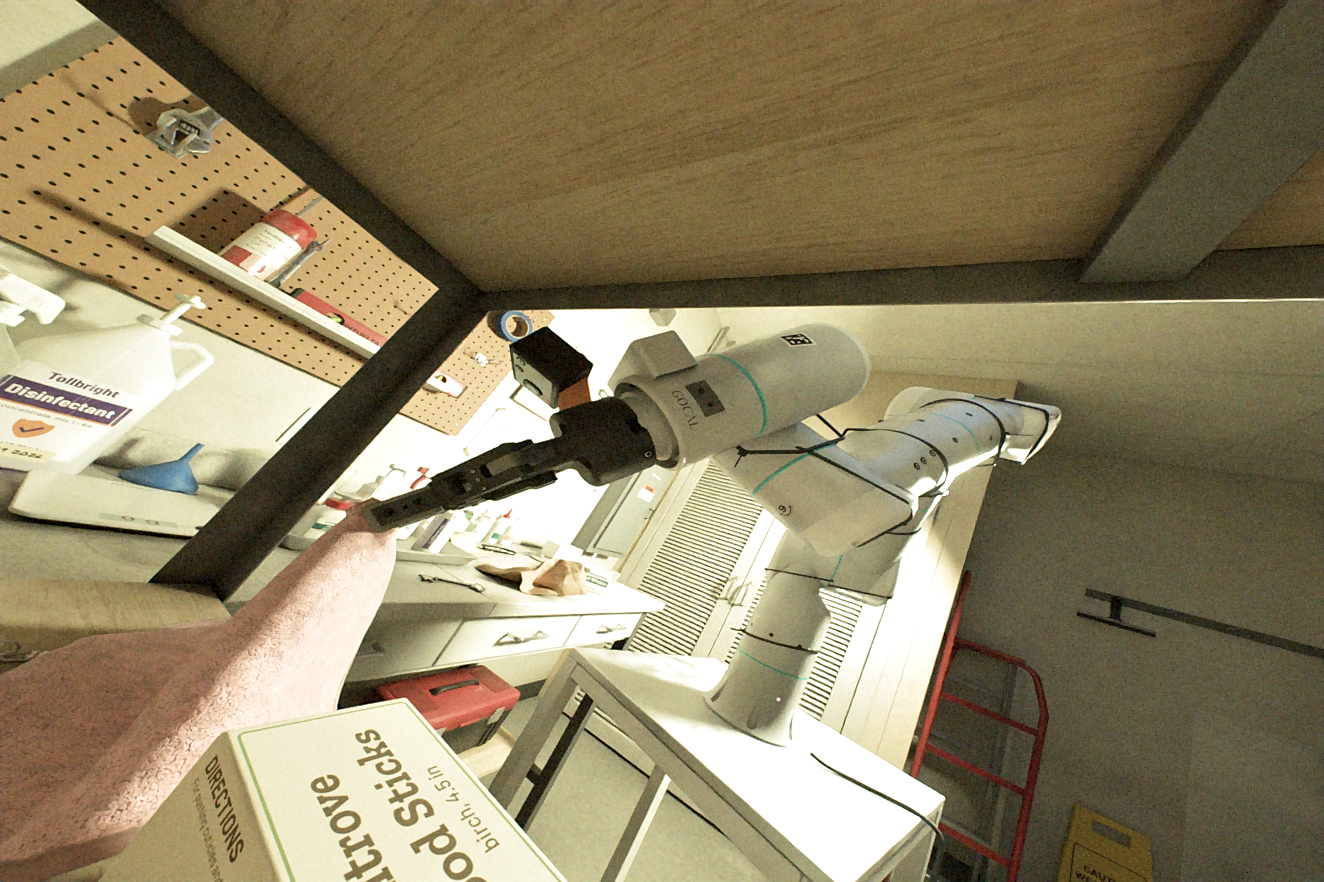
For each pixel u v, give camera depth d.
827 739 0.690
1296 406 1.483
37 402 0.490
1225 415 1.638
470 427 1.174
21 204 0.515
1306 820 1.403
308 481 0.342
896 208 0.183
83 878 0.116
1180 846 1.470
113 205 0.569
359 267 0.821
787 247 0.225
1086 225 0.163
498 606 0.666
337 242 0.780
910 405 0.580
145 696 0.178
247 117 0.252
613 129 0.193
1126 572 1.916
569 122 0.198
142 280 0.609
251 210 0.676
